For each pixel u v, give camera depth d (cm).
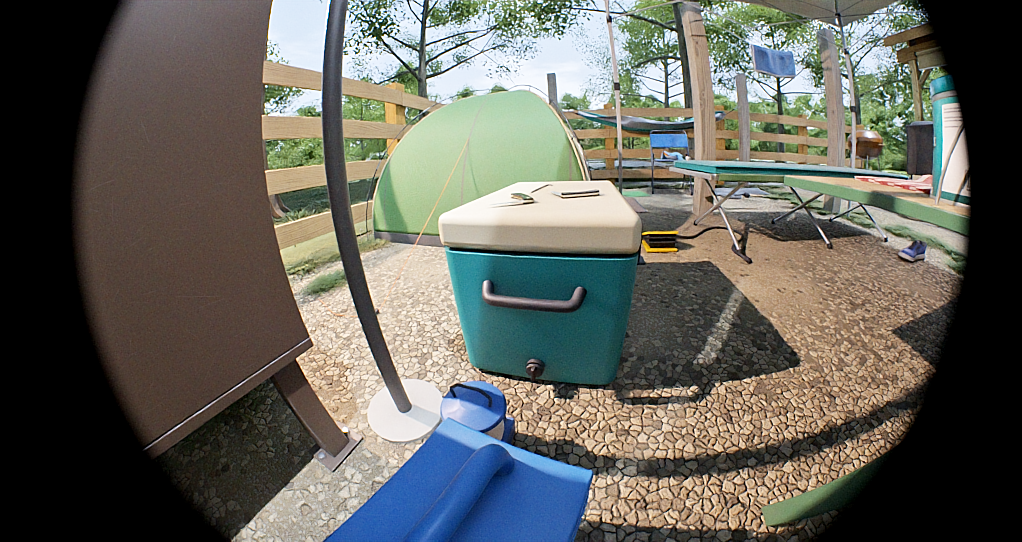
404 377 52.1
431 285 102.5
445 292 96.9
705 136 167.1
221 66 15.5
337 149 31.4
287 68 104.8
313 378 45.5
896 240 58.6
